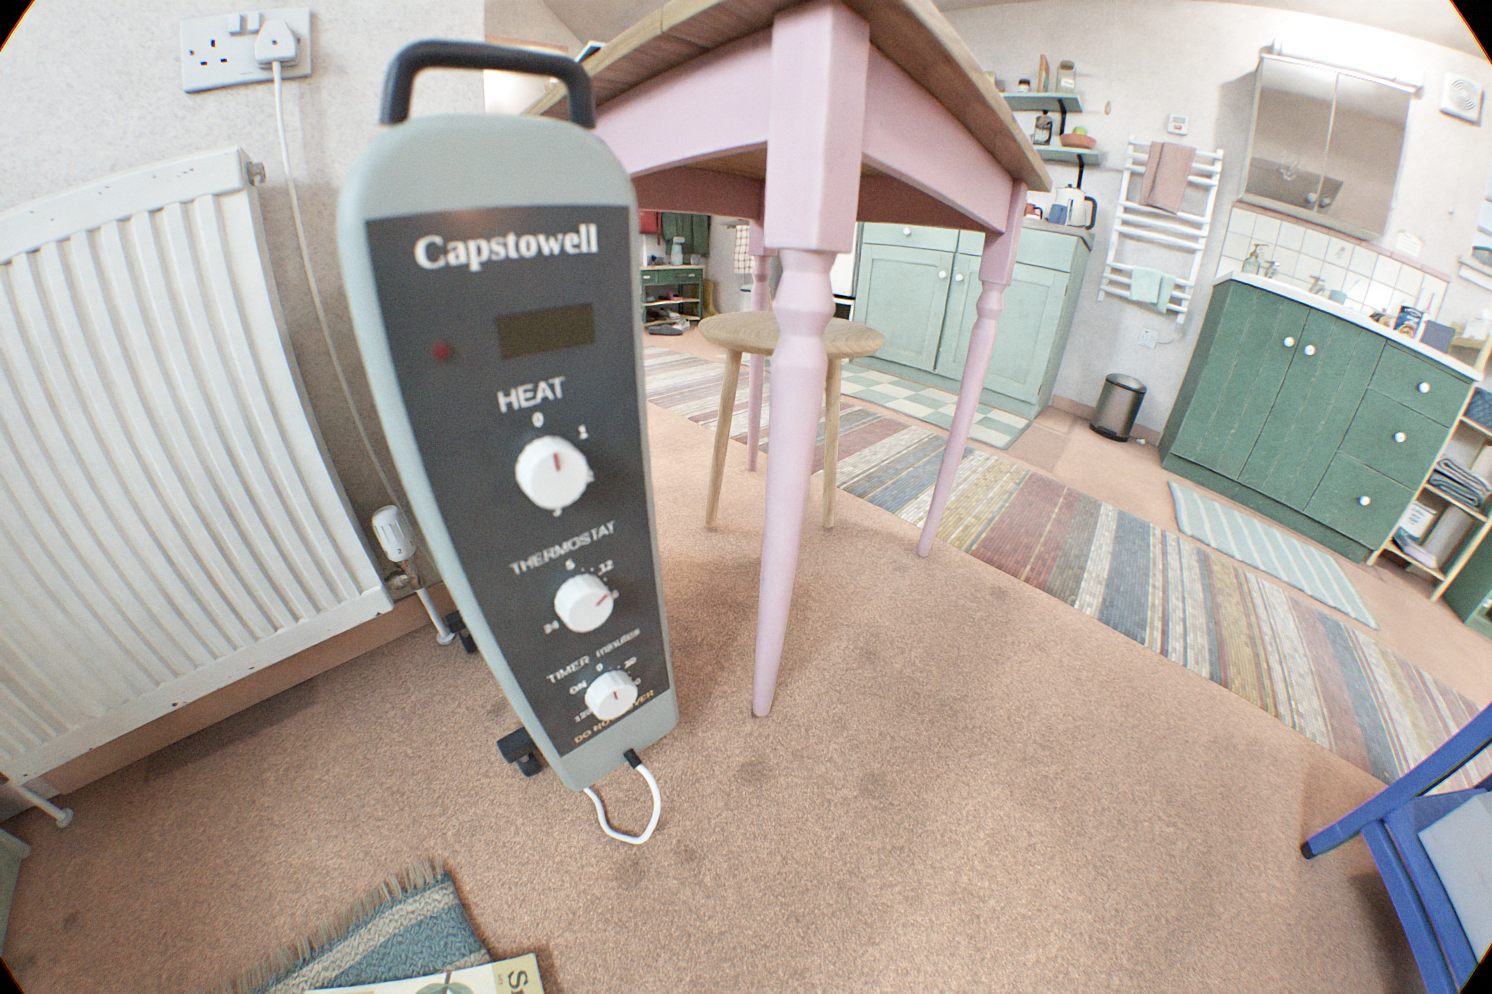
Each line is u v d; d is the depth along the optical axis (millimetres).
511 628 254
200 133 193
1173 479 1346
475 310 168
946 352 1970
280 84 221
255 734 411
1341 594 695
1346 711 406
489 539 221
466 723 517
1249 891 253
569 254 187
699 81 260
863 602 776
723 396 767
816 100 200
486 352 180
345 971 215
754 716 572
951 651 673
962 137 344
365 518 534
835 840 423
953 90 263
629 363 240
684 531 949
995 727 543
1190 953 225
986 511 1060
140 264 177
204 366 264
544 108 340
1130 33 962
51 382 137
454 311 162
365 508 529
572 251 187
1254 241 1020
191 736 364
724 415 787
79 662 192
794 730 554
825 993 280
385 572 585
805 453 346
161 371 227
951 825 428
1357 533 798
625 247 205
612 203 189
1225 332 1043
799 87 202
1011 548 921
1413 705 343
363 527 536
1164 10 800
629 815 441
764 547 411
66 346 141
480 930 301
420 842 366
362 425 468
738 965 306
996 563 872
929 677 629
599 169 176
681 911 351
